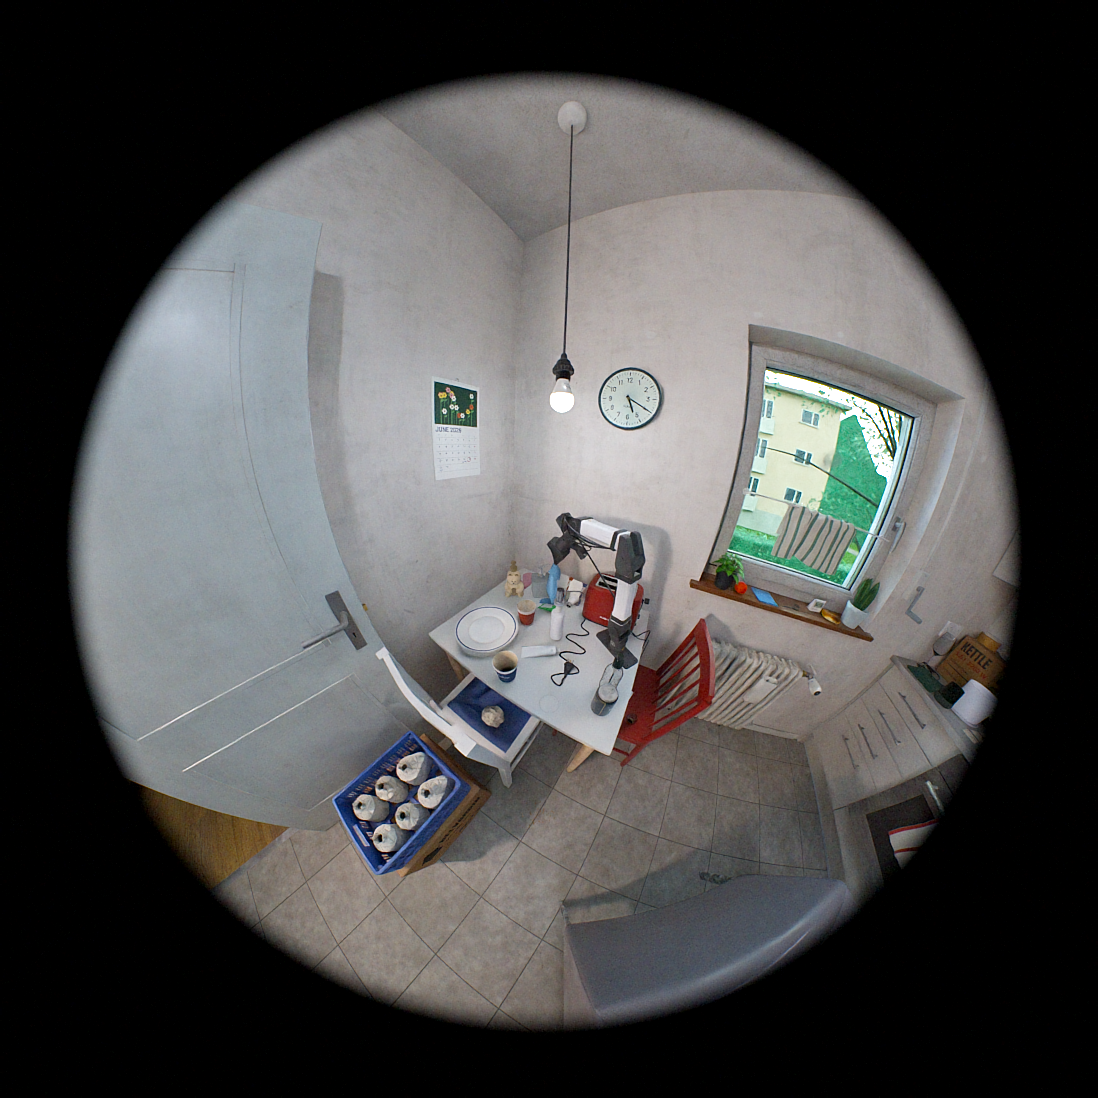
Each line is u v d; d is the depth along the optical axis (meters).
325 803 0.296
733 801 0.464
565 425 0.867
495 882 0.290
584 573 1.107
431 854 0.292
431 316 0.436
